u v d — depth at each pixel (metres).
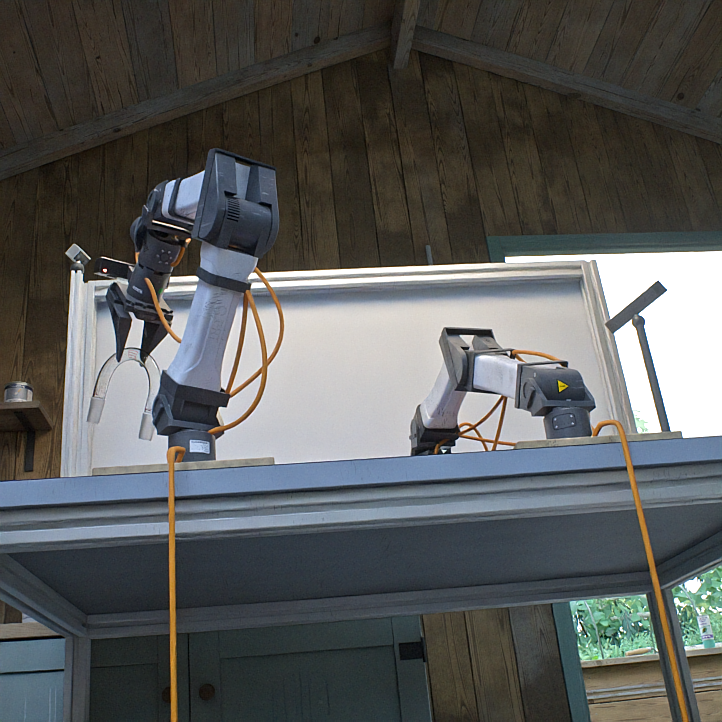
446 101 3.095
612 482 1.045
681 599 21.683
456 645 2.299
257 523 0.995
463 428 1.898
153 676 1.714
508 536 1.330
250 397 1.897
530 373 1.230
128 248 2.730
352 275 2.003
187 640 1.744
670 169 3.050
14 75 2.560
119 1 2.519
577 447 1.050
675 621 1.699
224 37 2.851
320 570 1.436
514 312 2.030
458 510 1.017
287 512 1.012
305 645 1.758
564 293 2.061
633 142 3.088
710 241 2.927
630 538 1.430
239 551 1.262
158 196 1.319
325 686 1.734
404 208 2.881
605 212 2.944
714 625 15.415
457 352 1.466
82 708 1.562
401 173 2.941
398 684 1.741
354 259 2.781
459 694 2.246
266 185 1.156
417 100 3.085
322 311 1.998
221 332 1.143
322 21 3.010
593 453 1.048
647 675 3.842
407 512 1.012
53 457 2.424
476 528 1.262
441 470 1.026
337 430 1.877
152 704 1.692
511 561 1.513
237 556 1.291
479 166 2.982
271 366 1.931
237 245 1.135
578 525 1.306
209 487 0.999
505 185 2.957
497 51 3.151
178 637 1.744
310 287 1.986
